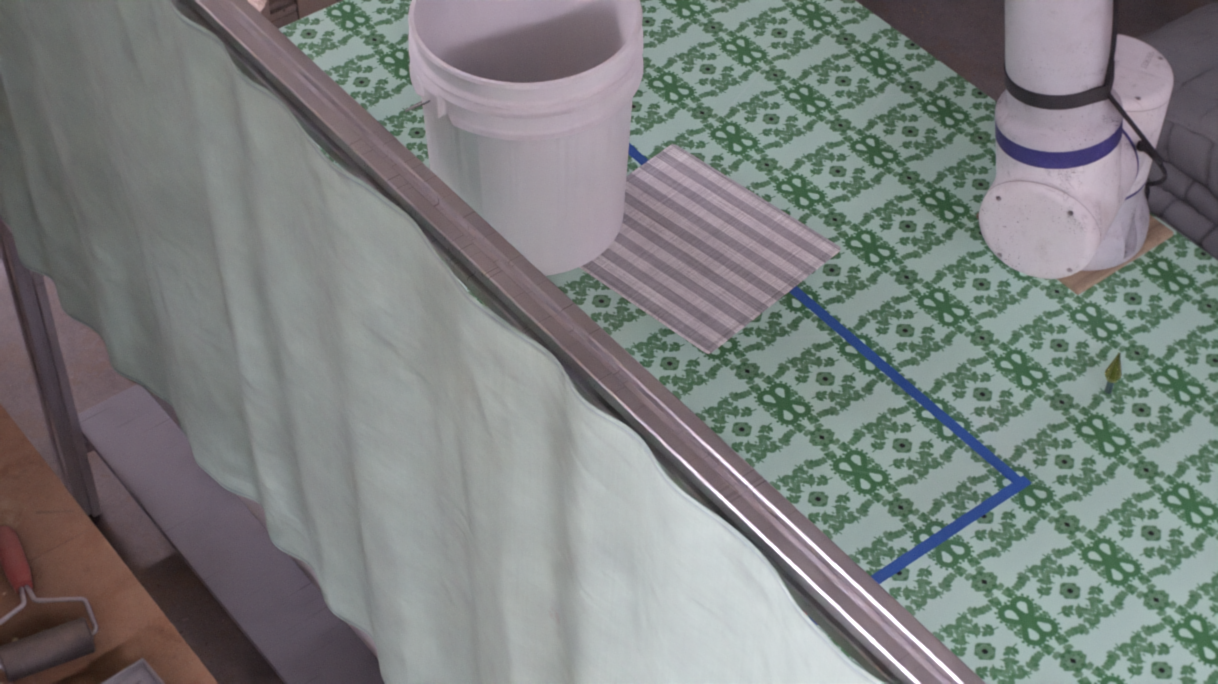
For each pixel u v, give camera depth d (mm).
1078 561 2584
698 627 1709
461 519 2045
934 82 3205
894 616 1535
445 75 2675
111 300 2663
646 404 1684
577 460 1739
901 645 1518
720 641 1697
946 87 3197
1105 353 2824
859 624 1530
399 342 1959
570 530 1824
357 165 1897
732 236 2964
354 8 3307
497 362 1777
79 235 2652
